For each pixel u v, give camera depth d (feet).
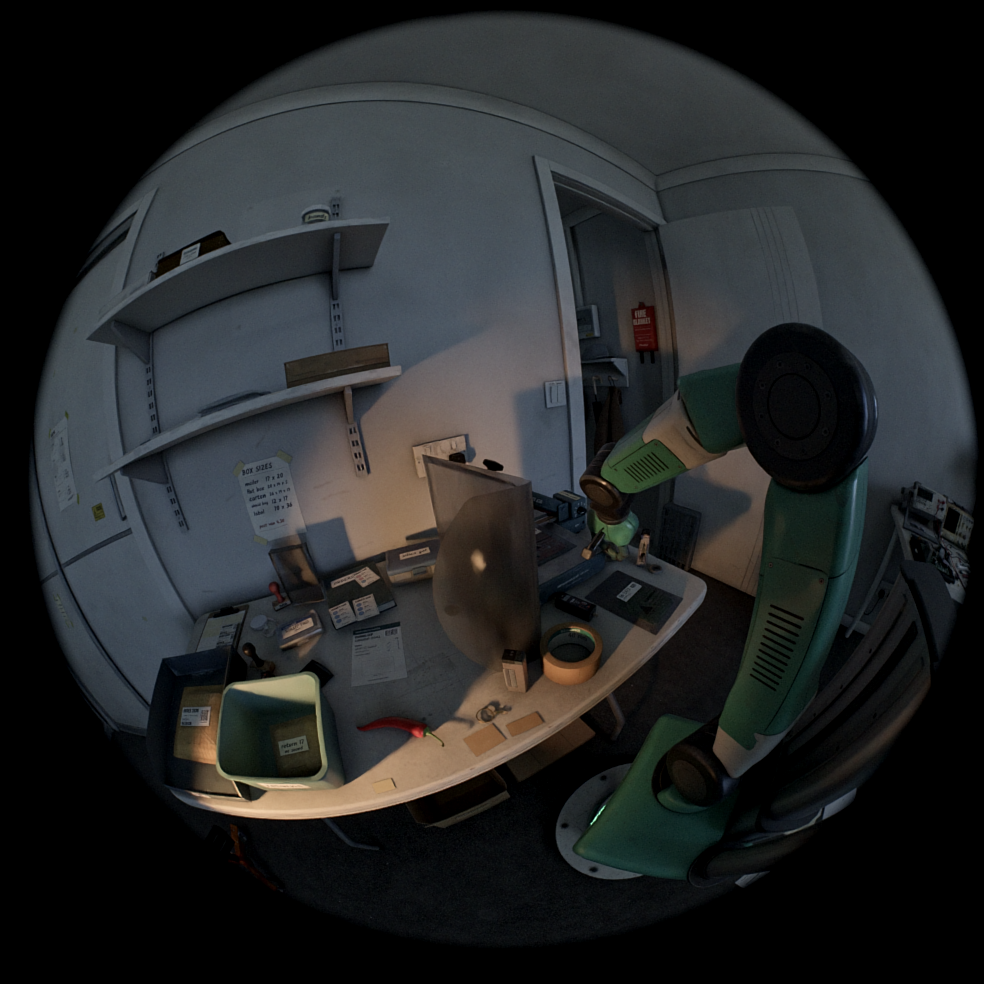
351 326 1.982
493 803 1.751
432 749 0.930
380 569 2.379
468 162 1.868
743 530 4.014
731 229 2.430
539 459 3.284
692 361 4.129
